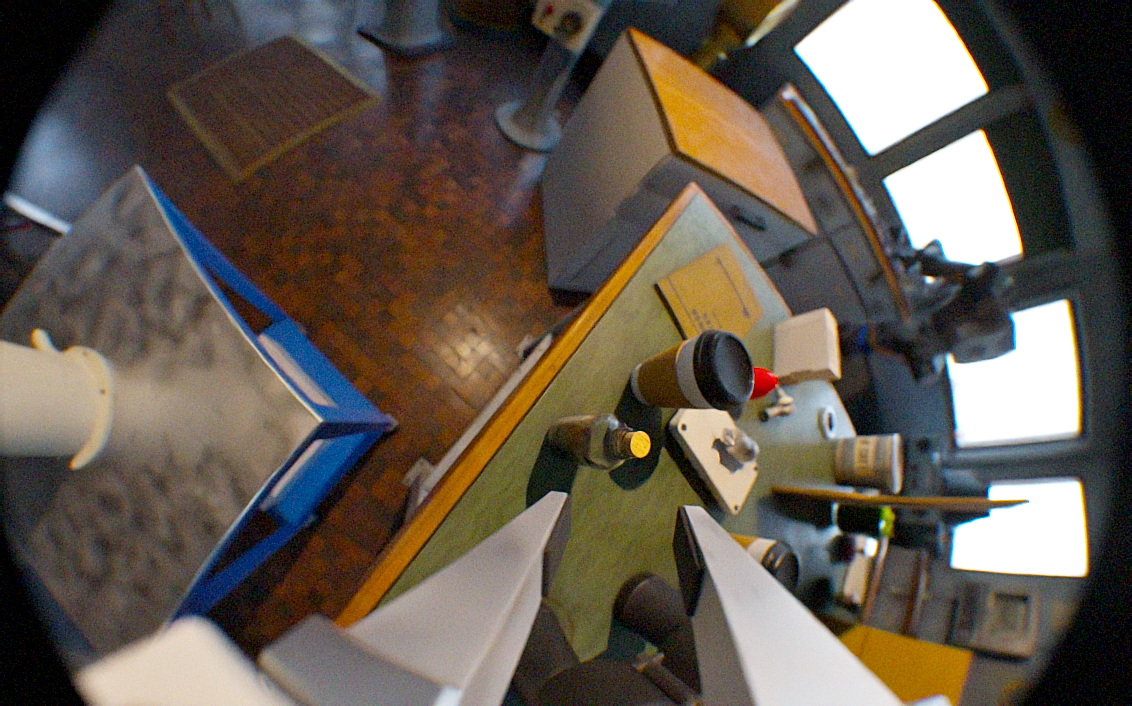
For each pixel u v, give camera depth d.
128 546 0.129
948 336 0.760
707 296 0.373
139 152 0.575
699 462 0.295
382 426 0.667
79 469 0.113
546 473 0.249
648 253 0.351
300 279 0.883
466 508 0.218
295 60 0.928
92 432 0.124
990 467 0.999
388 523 0.874
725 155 0.678
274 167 0.874
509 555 0.062
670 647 0.164
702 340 0.216
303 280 0.888
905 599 0.880
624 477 0.279
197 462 0.185
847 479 0.458
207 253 0.345
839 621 0.327
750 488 0.356
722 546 0.065
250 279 0.804
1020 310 0.750
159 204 0.190
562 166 1.141
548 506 0.088
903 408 1.526
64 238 0.114
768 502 0.369
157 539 0.148
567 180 1.099
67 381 0.099
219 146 0.759
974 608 0.622
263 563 0.673
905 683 0.179
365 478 0.874
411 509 0.549
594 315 0.299
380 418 0.647
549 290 1.282
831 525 0.455
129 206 0.164
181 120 0.672
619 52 0.738
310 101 0.951
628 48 0.695
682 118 0.628
